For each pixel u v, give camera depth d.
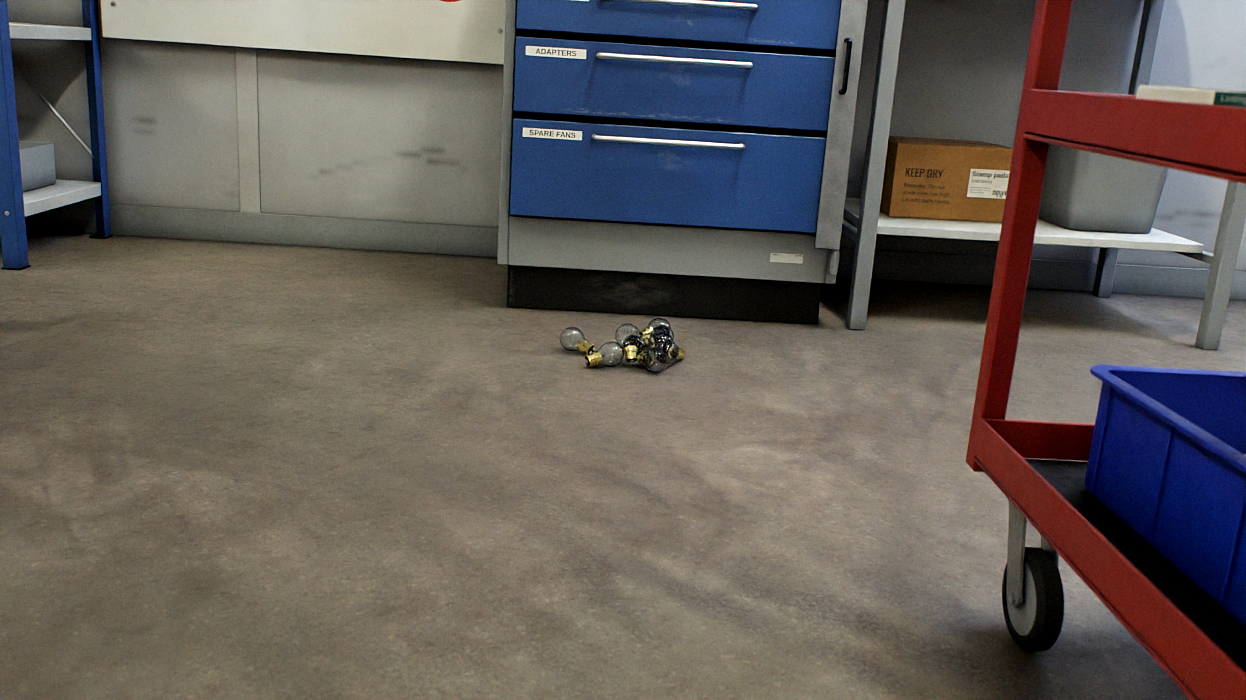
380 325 2.105
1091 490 1.011
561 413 1.667
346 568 1.140
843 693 0.973
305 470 1.387
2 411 1.523
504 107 2.176
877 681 0.996
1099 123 0.872
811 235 2.259
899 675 1.008
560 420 1.635
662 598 1.120
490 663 0.983
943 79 2.772
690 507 1.351
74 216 2.794
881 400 1.840
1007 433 1.103
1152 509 0.912
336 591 1.092
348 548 1.184
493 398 1.716
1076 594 1.191
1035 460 1.105
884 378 1.972
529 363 1.918
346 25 2.651
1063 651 1.070
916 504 1.408
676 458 1.512
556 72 2.142
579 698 0.939
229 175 2.785
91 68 2.684
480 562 1.172
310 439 1.493
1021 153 1.037
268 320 2.087
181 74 2.719
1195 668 0.698
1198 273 2.914
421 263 2.711
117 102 2.732
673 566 1.192
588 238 2.248
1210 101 0.781
